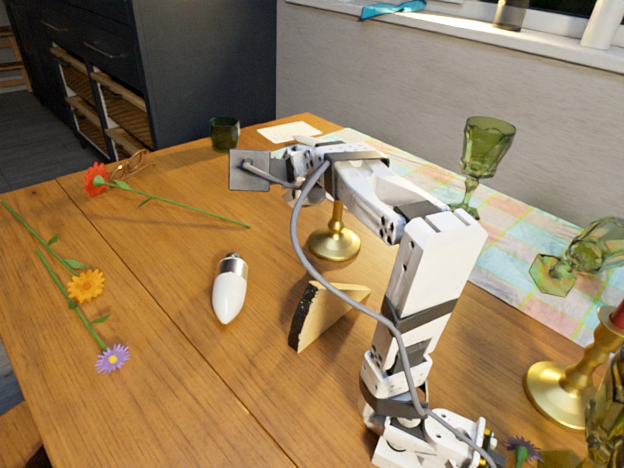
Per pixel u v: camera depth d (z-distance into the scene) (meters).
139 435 0.379
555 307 0.561
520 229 0.721
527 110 1.071
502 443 0.397
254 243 0.636
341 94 1.529
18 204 0.679
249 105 1.731
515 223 0.736
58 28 1.775
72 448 0.364
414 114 1.331
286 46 1.644
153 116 1.449
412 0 1.307
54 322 0.481
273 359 0.461
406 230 0.247
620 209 0.998
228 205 0.721
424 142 1.345
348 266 0.606
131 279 0.551
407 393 0.352
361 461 0.375
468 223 0.251
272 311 0.521
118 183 0.677
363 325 0.513
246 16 1.519
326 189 0.343
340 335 0.497
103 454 0.362
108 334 0.473
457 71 1.169
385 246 0.653
